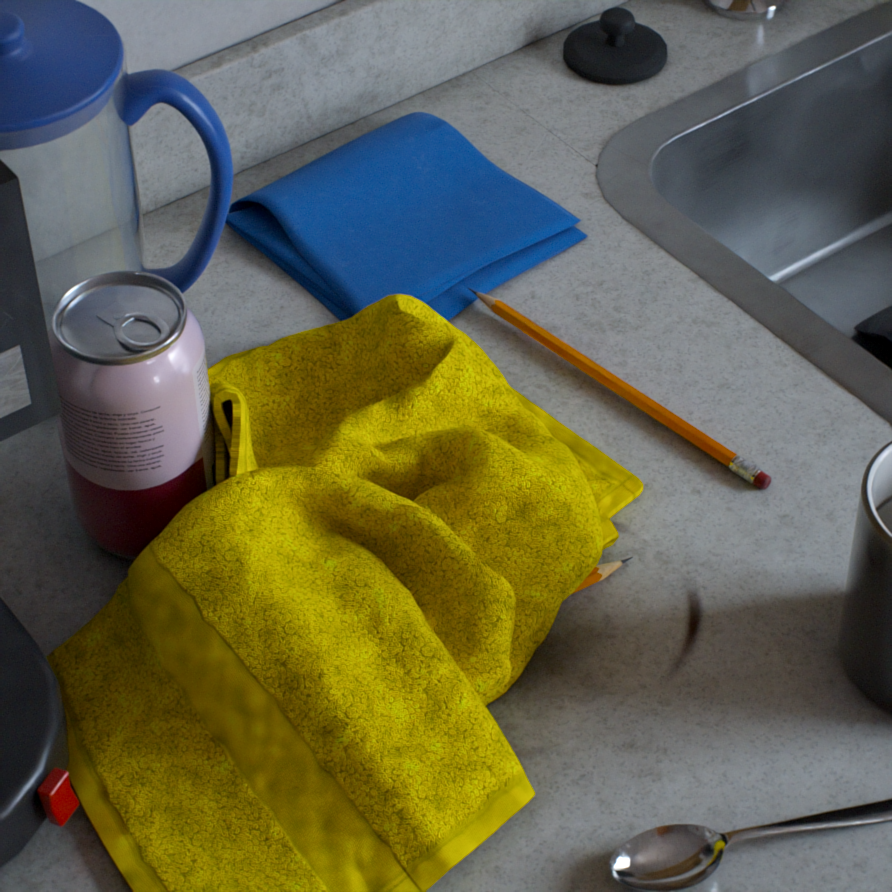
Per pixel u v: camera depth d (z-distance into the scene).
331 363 0.971
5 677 0.824
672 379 0.997
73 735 0.839
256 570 0.827
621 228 1.078
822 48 1.190
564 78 1.174
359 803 0.798
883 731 0.848
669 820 0.817
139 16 1.031
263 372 0.967
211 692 0.819
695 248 1.063
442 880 0.798
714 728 0.849
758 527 0.928
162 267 1.058
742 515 0.933
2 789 0.786
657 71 1.175
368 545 0.868
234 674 0.815
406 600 0.836
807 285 1.254
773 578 0.907
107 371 0.833
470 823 0.799
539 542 0.878
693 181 1.162
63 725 0.821
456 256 1.052
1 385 0.649
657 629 0.887
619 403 0.985
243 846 0.800
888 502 0.852
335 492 0.859
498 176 1.102
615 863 0.794
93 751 0.831
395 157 1.095
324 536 0.863
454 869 0.802
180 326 0.842
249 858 0.797
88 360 0.832
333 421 0.967
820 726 0.850
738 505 0.938
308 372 0.969
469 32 1.159
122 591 0.859
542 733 0.848
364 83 1.131
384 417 0.923
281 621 0.817
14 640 0.838
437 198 1.086
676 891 0.794
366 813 0.797
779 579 0.906
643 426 0.974
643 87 1.167
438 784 0.801
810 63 1.179
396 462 0.906
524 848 0.808
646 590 0.902
